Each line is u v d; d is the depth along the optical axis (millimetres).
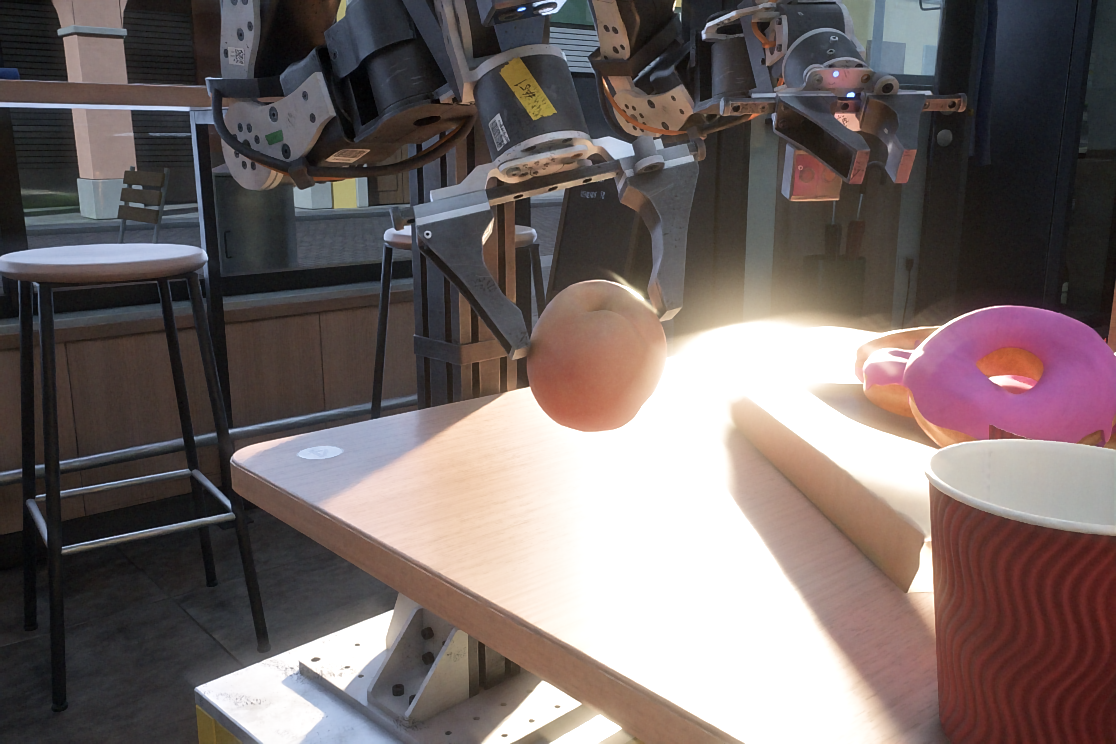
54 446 1698
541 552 517
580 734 846
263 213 4735
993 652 327
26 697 1794
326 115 636
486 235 554
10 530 2315
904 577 471
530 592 472
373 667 933
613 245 5004
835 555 513
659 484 617
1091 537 299
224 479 2549
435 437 715
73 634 2016
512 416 767
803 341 1042
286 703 894
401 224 545
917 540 457
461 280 536
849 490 529
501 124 547
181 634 2011
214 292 2441
